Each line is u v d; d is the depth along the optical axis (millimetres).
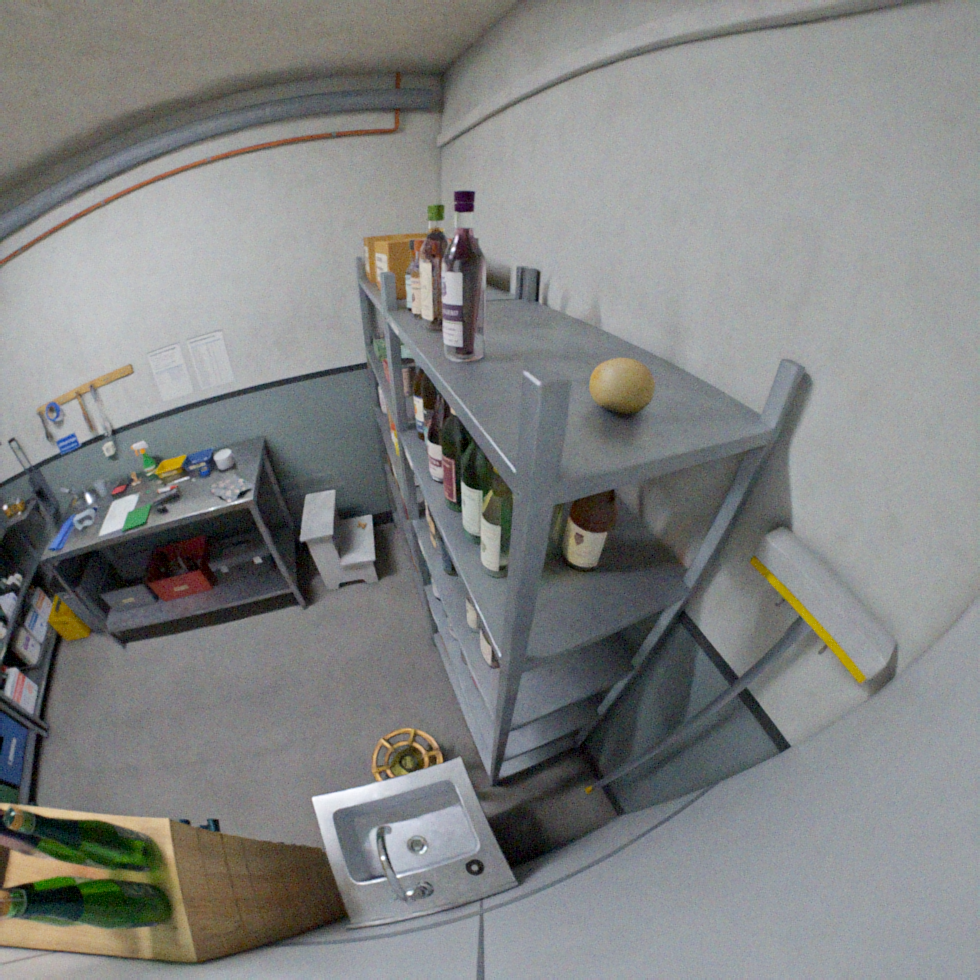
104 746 1118
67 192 569
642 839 599
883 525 344
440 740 1577
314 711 1626
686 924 155
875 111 130
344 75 949
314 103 946
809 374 412
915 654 287
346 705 1675
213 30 313
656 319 664
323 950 329
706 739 746
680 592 689
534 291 1017
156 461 1705
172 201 998
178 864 309
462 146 1181
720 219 450
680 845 403
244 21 334
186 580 1760
